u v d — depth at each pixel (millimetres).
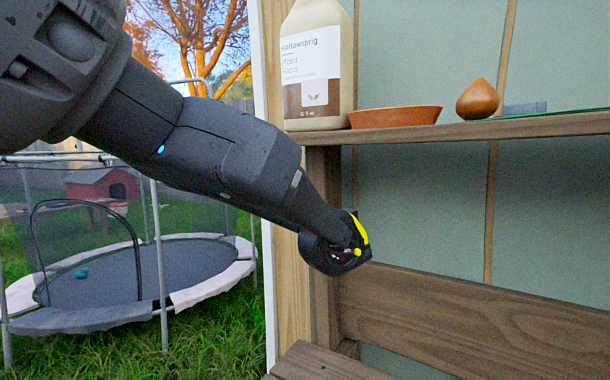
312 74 453
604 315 402
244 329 1988
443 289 481
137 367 1774
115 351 1820
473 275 497
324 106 451
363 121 405
